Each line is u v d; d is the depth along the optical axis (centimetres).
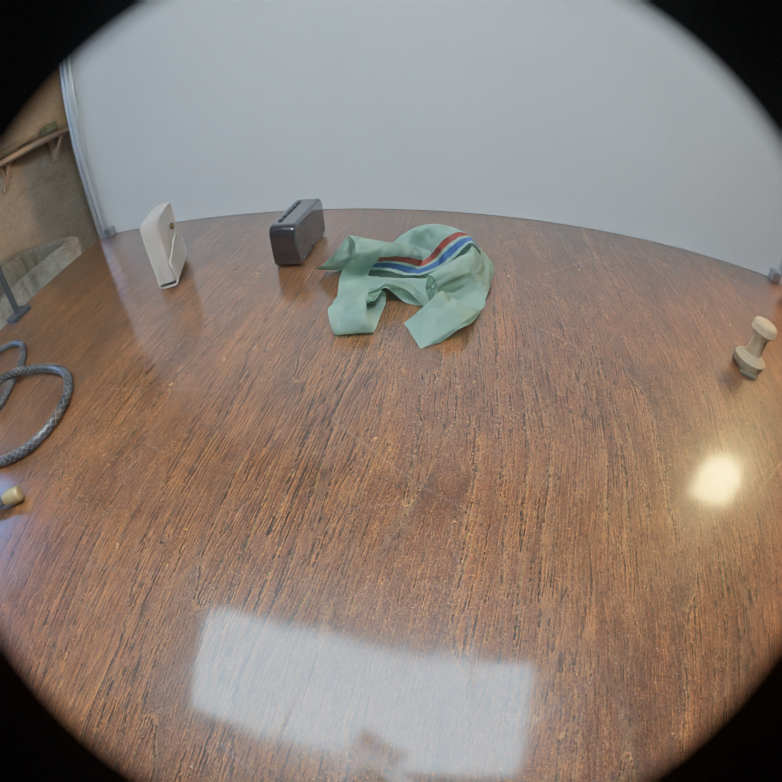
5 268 108.5
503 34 52.2
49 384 49.7
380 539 33.0
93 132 73.8
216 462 39.1
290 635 27.2
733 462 34.7
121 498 35.8
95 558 30.6
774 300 60.0
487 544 32.1
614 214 73.1
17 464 38.4
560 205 75.2
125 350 53.8
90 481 37.1
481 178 75.3
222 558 31.8
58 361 53.8
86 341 57.0
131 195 88.5
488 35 53.0
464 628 27.2
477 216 79.9
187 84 65.8
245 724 21.6
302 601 29.2
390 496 36.0
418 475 37.4
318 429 41.7
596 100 57.1
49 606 26.0
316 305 57.8
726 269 67.9
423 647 26.4
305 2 51.6
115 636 25.4
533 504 34.4
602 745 18.6
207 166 81.5
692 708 18.5
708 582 26.3
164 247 60.8
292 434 41.4
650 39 43.2
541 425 40.7
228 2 50.7
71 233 147.4
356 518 34.5
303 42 58.6
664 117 54.4
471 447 39.3
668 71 46.8
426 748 20.6
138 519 34.1
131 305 63.5
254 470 38.3
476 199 78.8
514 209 78.5
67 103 63.9
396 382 46.0
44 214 127.4
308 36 57.5
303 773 19.0
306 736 21.3
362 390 45.3
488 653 25.6
